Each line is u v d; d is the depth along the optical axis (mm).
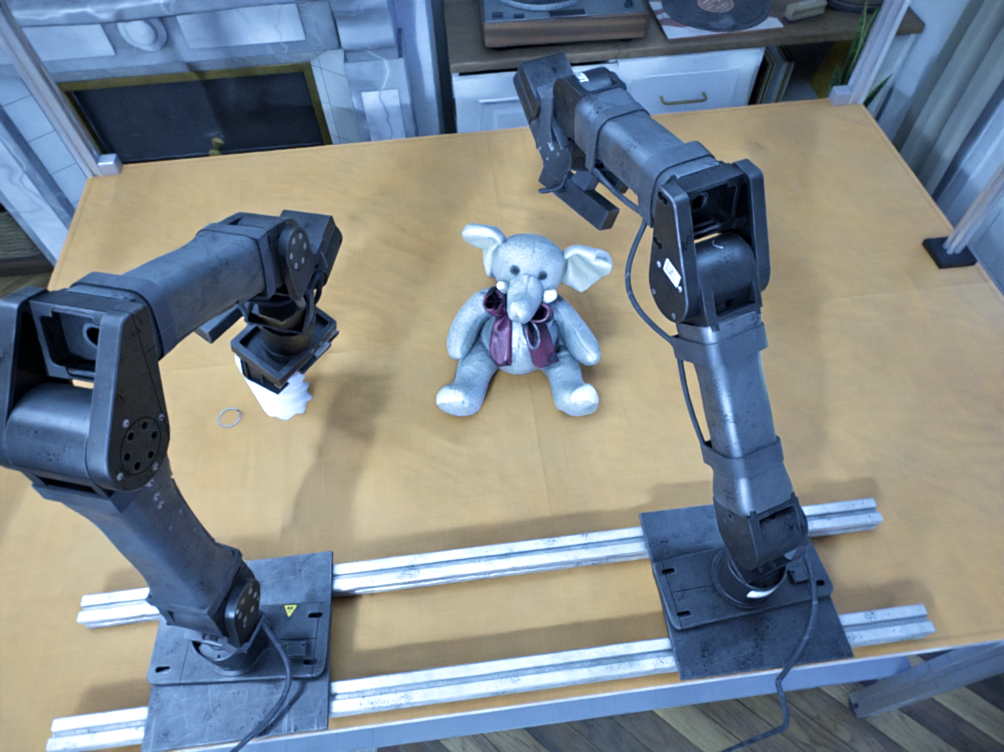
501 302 900
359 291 1064
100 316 416
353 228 1148
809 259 1079
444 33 2104
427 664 743
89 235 1155
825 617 726
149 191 1217
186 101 1838
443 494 860
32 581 808
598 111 646
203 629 618
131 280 452
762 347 593
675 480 863
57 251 2009
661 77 1810
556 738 1492
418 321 1026
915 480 854
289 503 858
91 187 1228
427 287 1065
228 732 677
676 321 593
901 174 1192
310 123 1933
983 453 874
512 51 1753
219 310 538
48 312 423
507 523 835
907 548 804
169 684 700
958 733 1478
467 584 793
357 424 923
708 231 586
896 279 1050
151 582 566
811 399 928
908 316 1007
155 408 449
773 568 682
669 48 1754
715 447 641
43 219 1909
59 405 422
